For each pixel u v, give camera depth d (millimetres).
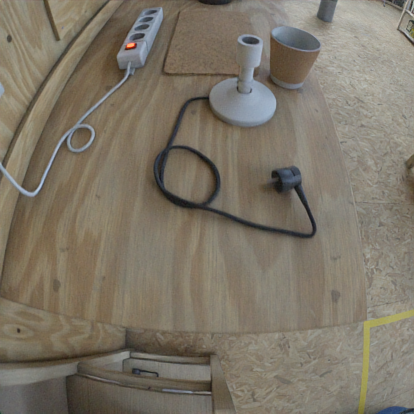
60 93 505
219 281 348
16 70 345
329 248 368
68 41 508
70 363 481
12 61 324
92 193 399
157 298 336
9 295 319
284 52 422
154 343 1074
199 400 479
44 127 463
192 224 381
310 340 1082
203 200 397
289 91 505
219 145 440
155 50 565
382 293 1165
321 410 913
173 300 336
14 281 330
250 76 417
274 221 385
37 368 346
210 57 543
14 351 338
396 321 1091
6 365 276
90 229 374
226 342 1086
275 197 402
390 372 964
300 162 430
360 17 2674
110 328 900
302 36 454
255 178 415
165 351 1060
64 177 411
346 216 390
